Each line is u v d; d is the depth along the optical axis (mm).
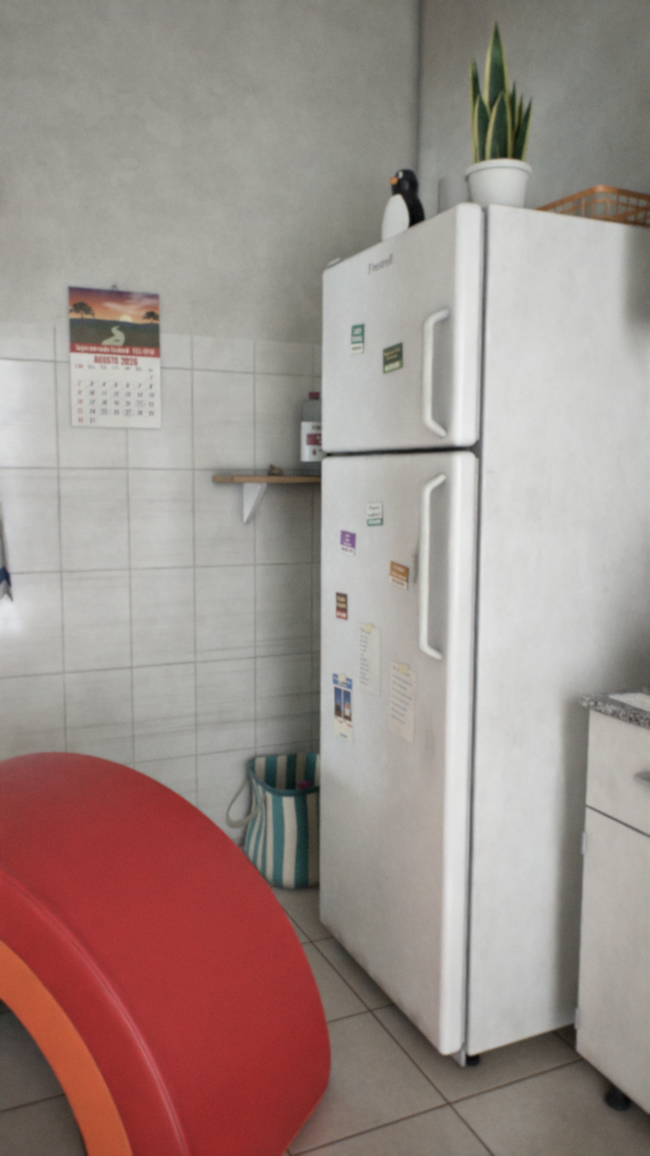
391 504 1849
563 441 1721
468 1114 1693
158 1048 1374
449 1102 1725
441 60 2782
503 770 1743
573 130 2252
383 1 2832
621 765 1588
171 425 2691
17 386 2499
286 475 2862
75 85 2481
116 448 2631
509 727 1739
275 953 1687
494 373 1640
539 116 2369
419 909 1813
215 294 2706
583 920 1698
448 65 2748
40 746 2629
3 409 2491
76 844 1586
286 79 2728
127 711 2727
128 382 2619
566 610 1767
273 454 2837
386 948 1952
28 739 2612
